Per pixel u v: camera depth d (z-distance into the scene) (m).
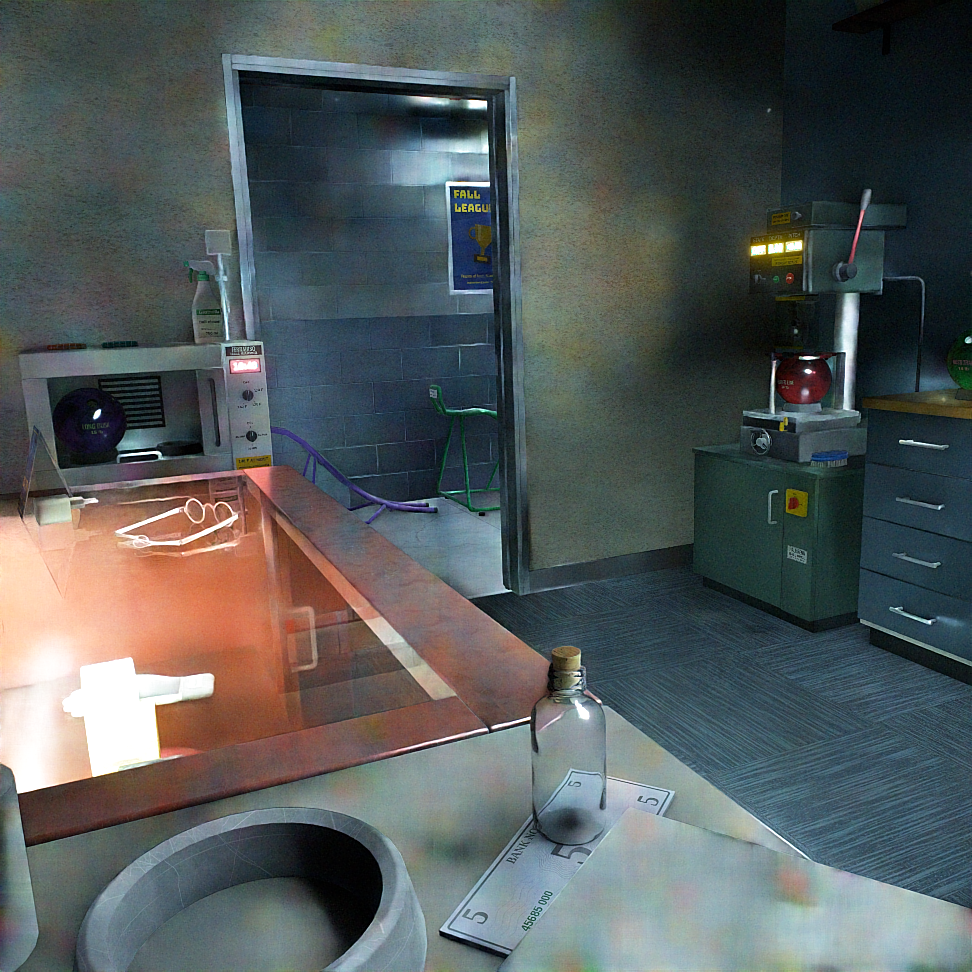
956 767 2.269
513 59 3.363
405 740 0.571
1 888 0.370
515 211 3.458
